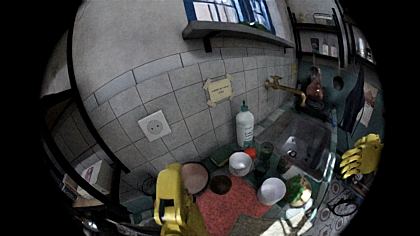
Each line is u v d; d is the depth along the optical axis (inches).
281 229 4.37
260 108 21.64
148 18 6.03
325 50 13.25
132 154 10.60
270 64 18.41
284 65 22.15
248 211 8.40
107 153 8.49
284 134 20.34
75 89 3.52
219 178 10.73
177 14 7.40
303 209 5.32
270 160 14.33
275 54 19.03
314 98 18.50
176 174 2.60
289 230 3.69
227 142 19.65
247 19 14.80
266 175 12.32
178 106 12.07
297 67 29.18
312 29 13.63
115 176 7.22
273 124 21.72
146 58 8.32
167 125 11.79
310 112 19.36
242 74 15.34
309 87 19.41
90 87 5.33
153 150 12.21
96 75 5.43
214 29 7.79
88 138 6.35
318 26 9.28
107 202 3.51
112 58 6.00
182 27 8.61
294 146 21.21
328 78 19.02
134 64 7.85
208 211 9.44
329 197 12.15
